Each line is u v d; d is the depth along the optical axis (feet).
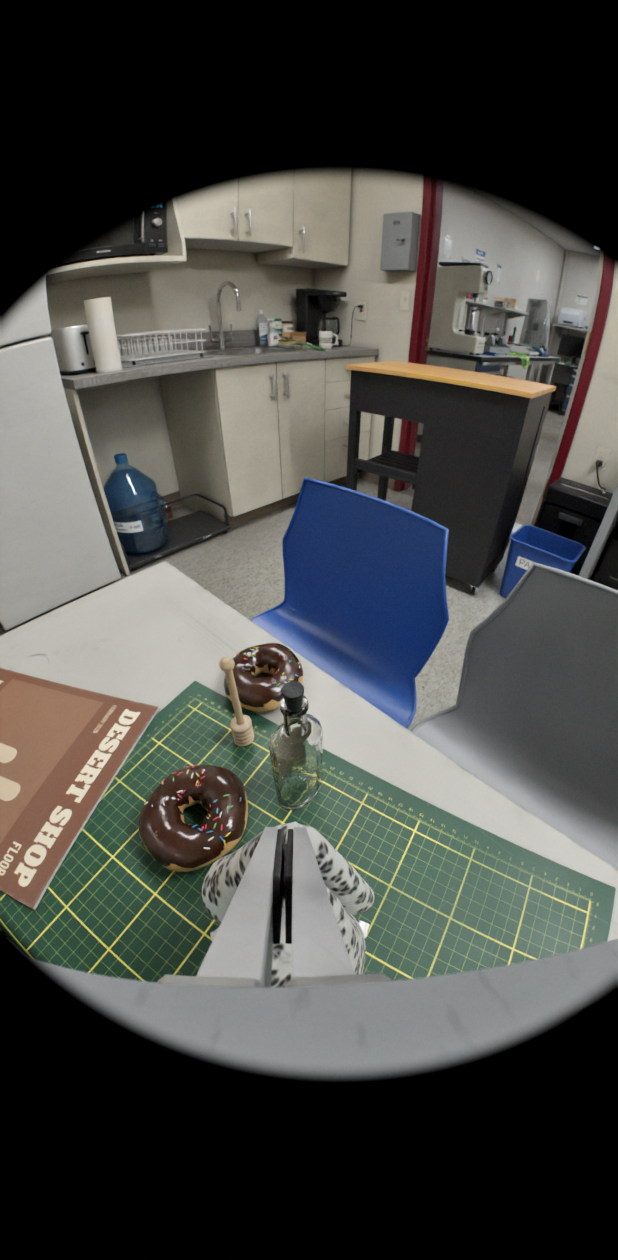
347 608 2.863
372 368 5.182
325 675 1.516
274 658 1.434
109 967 0.766
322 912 0.279
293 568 3.002
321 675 1.515
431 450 5.356
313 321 8.095
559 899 0.918
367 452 9.473
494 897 0.929
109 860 0.960
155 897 0.902
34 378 3.979
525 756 2.219
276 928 0.338
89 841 0.993
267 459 7.354
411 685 2.537
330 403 7.868
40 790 1.081
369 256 7.144
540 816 2.042
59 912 0.843
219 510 7.590
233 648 1.616
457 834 1.058
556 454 7.216
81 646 1.592
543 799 2.099
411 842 1.040
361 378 5.414
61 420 4.435
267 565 6.712
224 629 1.706
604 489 6.349
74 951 0.778
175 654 1.578
